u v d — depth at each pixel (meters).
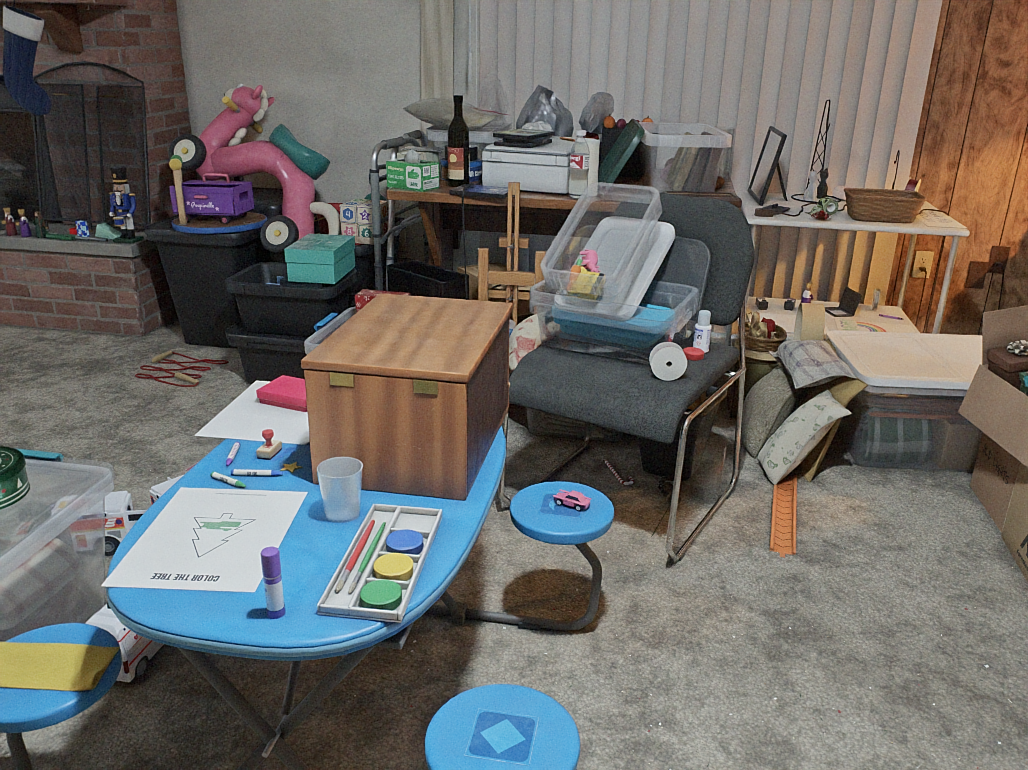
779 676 1.794
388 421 1.403
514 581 2.082
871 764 1.582
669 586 2.078
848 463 2.696
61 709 1.244
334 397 1.404
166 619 1.135
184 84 3.892
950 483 2.591
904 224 2.903
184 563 1.251
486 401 1.539
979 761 1.595
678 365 2.069
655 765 1.569
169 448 2.690
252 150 3.497
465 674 1.778
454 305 1.680
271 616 1.138
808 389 2.680
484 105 3.601
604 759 1.579
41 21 3.224
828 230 3.554
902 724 1.677
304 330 3.063
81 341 3.566
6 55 3.285
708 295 2.341
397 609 1.158
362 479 1.454
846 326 3.222
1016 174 3.440
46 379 3.181
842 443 2.829
